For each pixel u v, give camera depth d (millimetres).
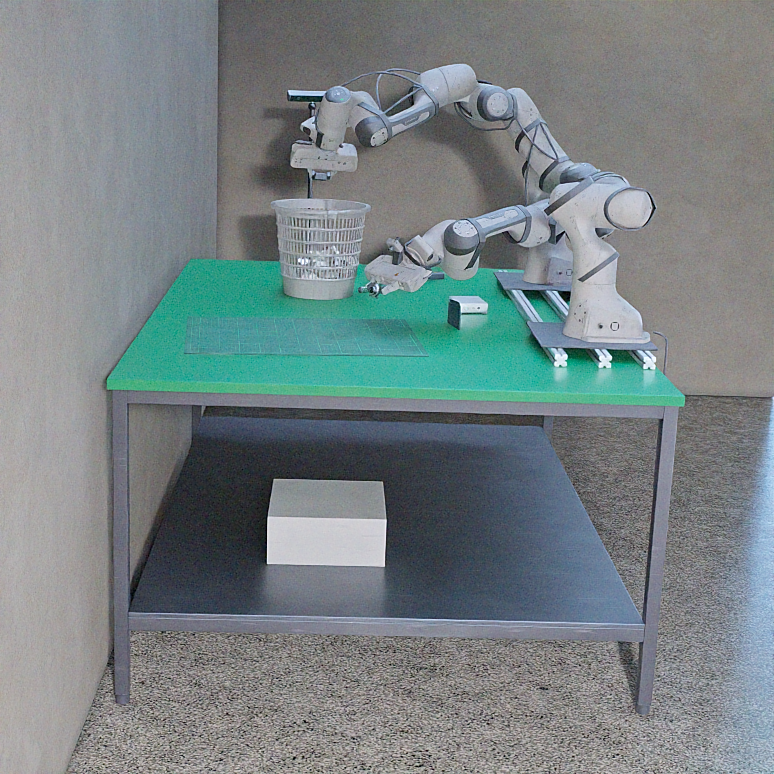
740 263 6252
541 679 3460
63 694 2884
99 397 3207
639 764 3069
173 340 3455
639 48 6007
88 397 3064
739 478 5172
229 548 3617
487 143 6086
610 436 5665
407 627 3225
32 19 2413
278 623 3212
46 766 2733
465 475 4310
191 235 5095
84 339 2994
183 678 3389
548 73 6020
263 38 5947
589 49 6001
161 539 3662
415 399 3091
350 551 3519
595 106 6061
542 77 6024
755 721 3290
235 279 4358
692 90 6058
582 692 3399
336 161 4077
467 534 3790
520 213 3726
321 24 5940
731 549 4425
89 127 2981
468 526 3854
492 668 3509
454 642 3653
